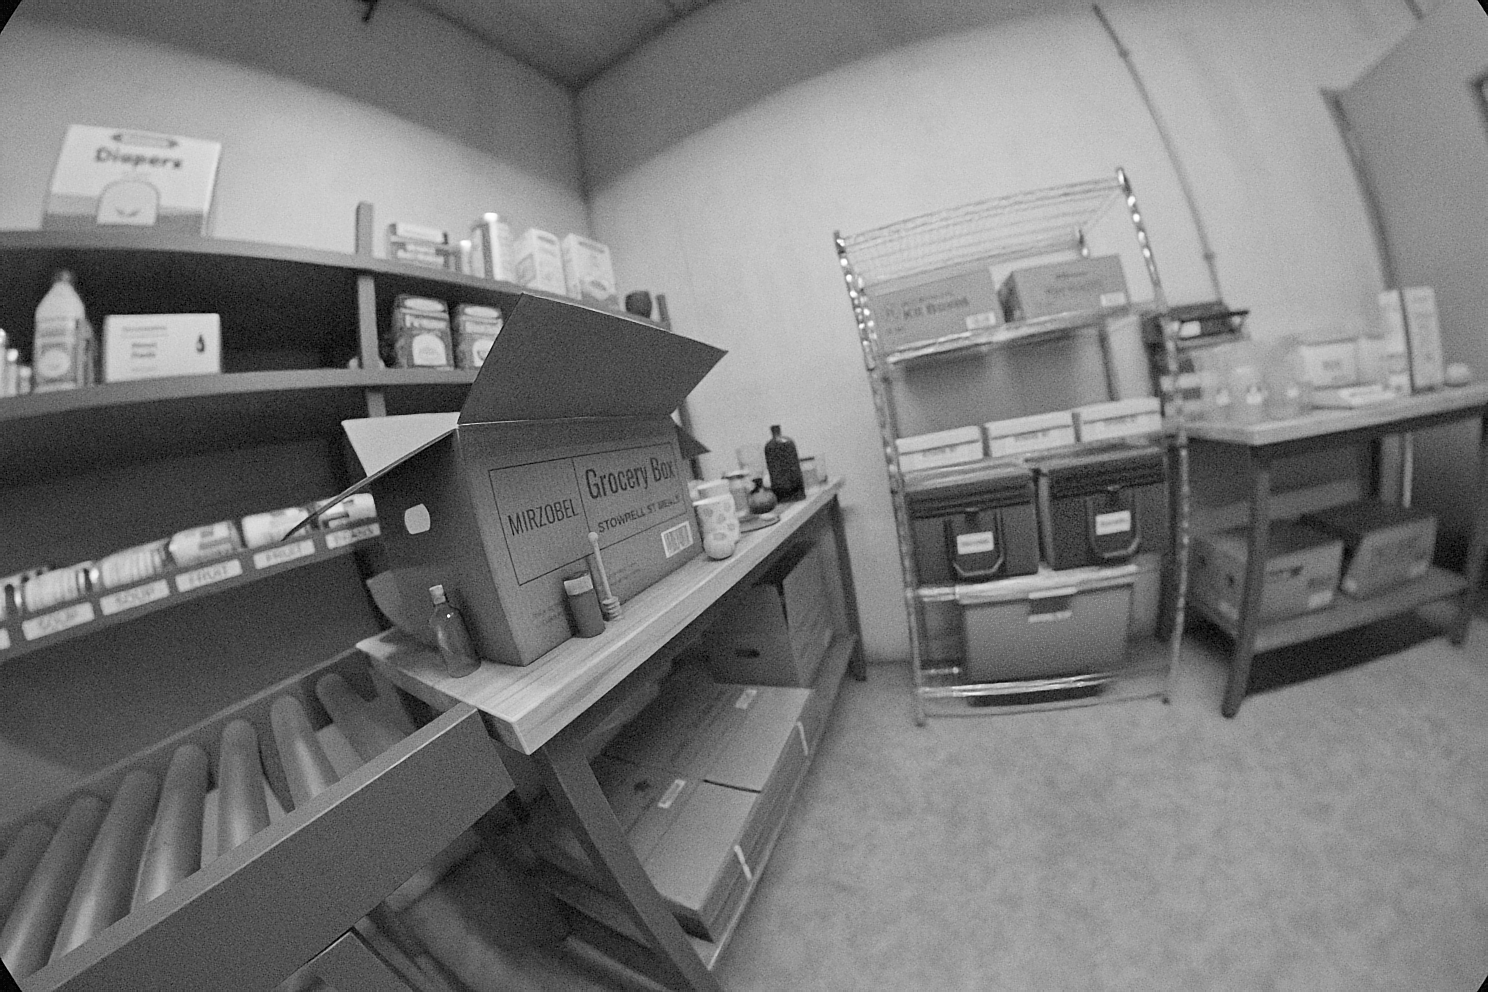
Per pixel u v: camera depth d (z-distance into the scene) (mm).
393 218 935
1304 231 606
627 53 1552
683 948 386
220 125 376
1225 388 692
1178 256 899
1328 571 548
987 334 1021
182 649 400
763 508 993
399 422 576
